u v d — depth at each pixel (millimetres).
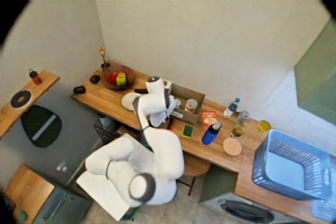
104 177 1059
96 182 1035
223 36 886
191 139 1100
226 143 1043
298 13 646
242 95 1148
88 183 1024
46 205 871
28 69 779
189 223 1611
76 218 1330
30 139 919
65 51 965
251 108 1205
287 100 1013
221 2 755
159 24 979
